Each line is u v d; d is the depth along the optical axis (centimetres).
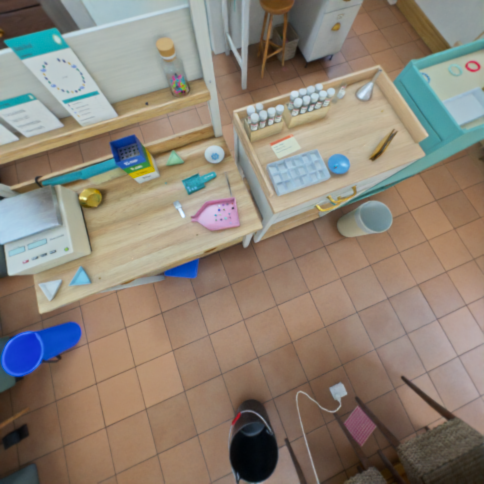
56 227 50.2
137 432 113.1
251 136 54.9
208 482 108.8
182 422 114.6
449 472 73.6
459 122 60.7
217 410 116.3
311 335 126.3
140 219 58.6
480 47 66.7
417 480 76.2
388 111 61.1
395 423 116.8
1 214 49.3
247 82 169.3
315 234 141.1
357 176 56.0
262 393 118.7
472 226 144.9
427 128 63.2
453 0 158.1
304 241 139.8
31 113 38.1
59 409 114.8
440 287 134.7
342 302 131.2
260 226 58.9
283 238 139.9
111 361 120.7
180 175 61.9
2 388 104.1
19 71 32.5
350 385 120.6
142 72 39.6
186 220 58.8
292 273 134.7
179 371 120.4
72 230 51.7
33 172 147.0
